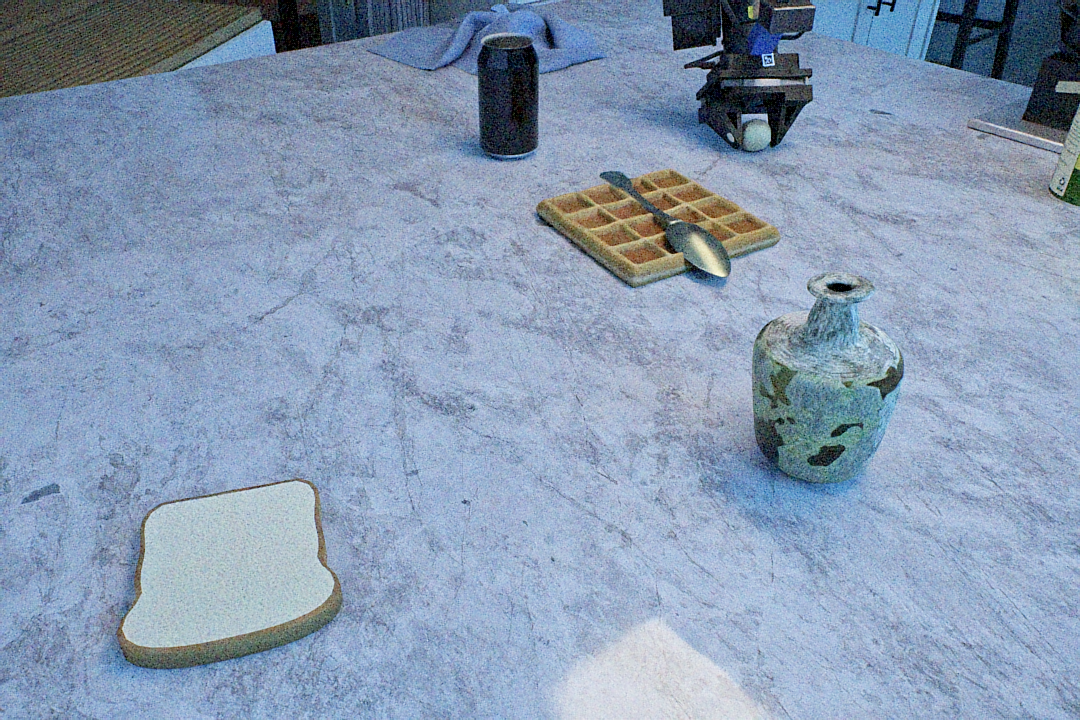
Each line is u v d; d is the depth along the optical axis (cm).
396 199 92.4
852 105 113.3
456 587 50.7
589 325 72.7
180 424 62.7
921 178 95.3
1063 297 75.6
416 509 55.7
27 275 79.6
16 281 78.8
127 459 59.8
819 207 90.0
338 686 45.6
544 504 56.0
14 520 55.4
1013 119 105.3
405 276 79.4
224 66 127.5
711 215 86.4
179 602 48.4
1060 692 45.5
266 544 51.7
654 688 45.4
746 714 44.3
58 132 106.8
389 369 67.9
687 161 99.8
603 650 47.2
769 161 99.6
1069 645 47.8
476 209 90.4
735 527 54.4
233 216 89.2
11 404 64.7
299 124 109.6
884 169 97.3
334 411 63.8
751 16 98.8
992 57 408.9
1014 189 92.7
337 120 110.7
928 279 78.3
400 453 60.0
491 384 66.3
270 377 67.2
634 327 72.5
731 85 98.1
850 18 279.4
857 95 116.2
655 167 98.6
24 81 144.3
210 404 64.5
